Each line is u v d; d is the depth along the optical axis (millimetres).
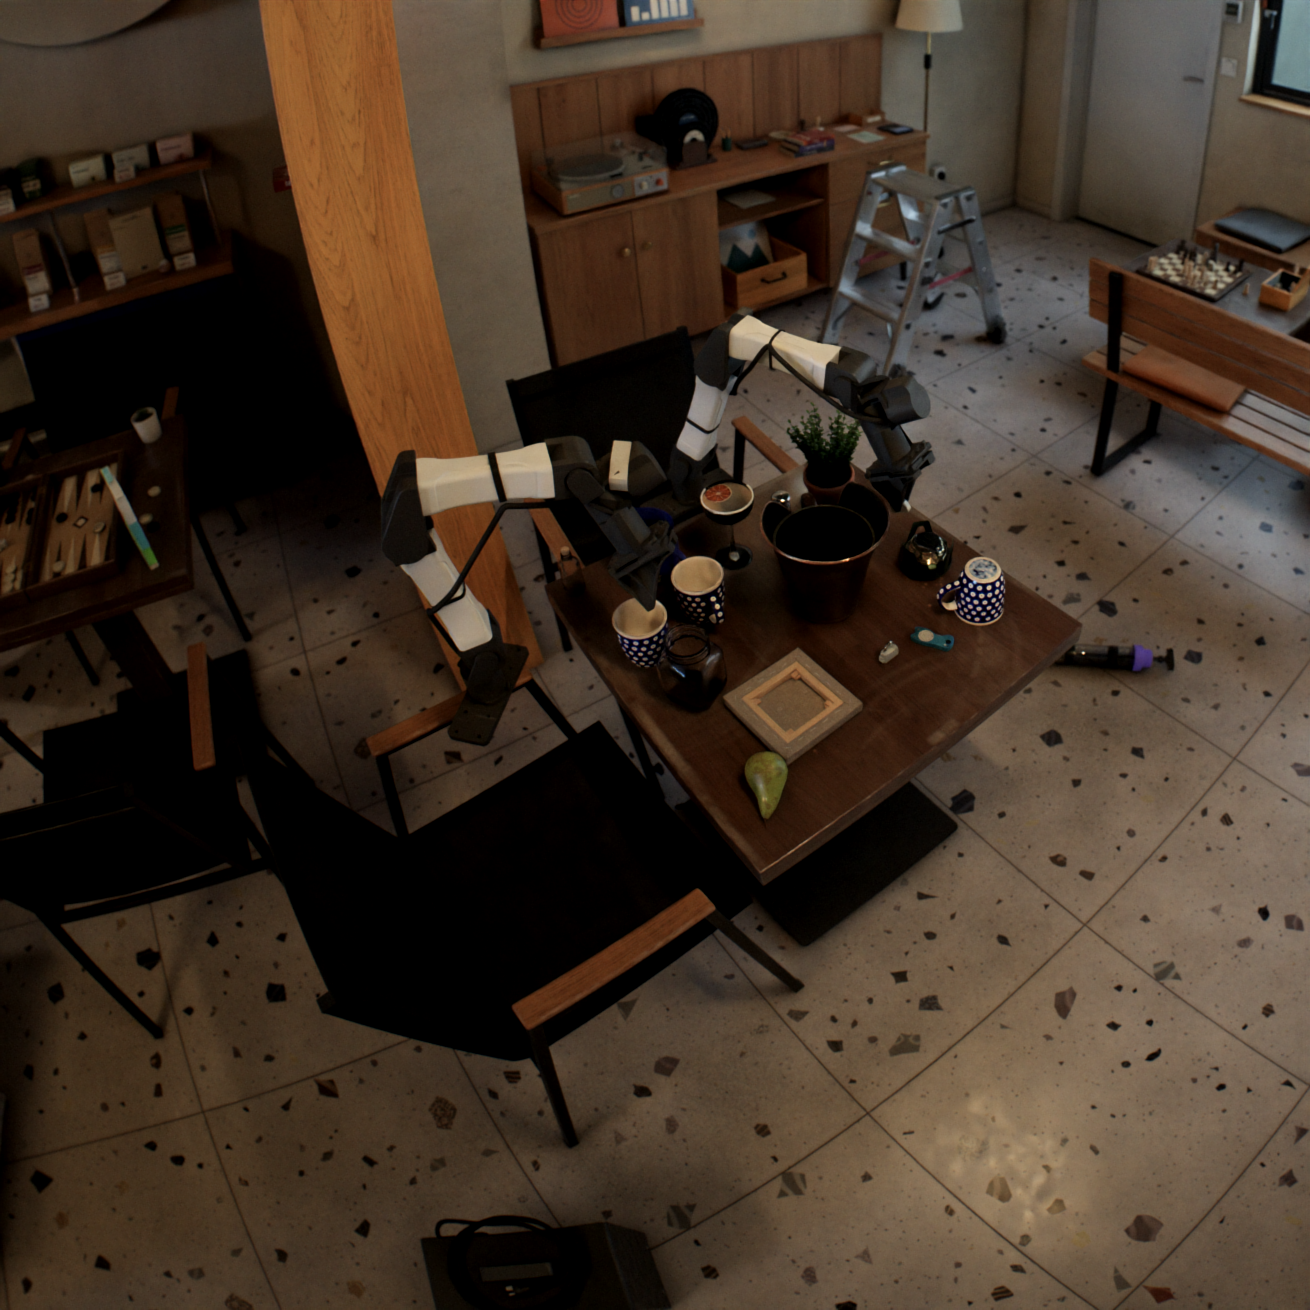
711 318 3460
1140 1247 736
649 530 1131
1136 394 3336
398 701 1800
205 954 1017
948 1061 1126
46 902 698
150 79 2093
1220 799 1662
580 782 1273
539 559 2361
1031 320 3917
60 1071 593
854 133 3952
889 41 4233
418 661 1934
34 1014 670
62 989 764
